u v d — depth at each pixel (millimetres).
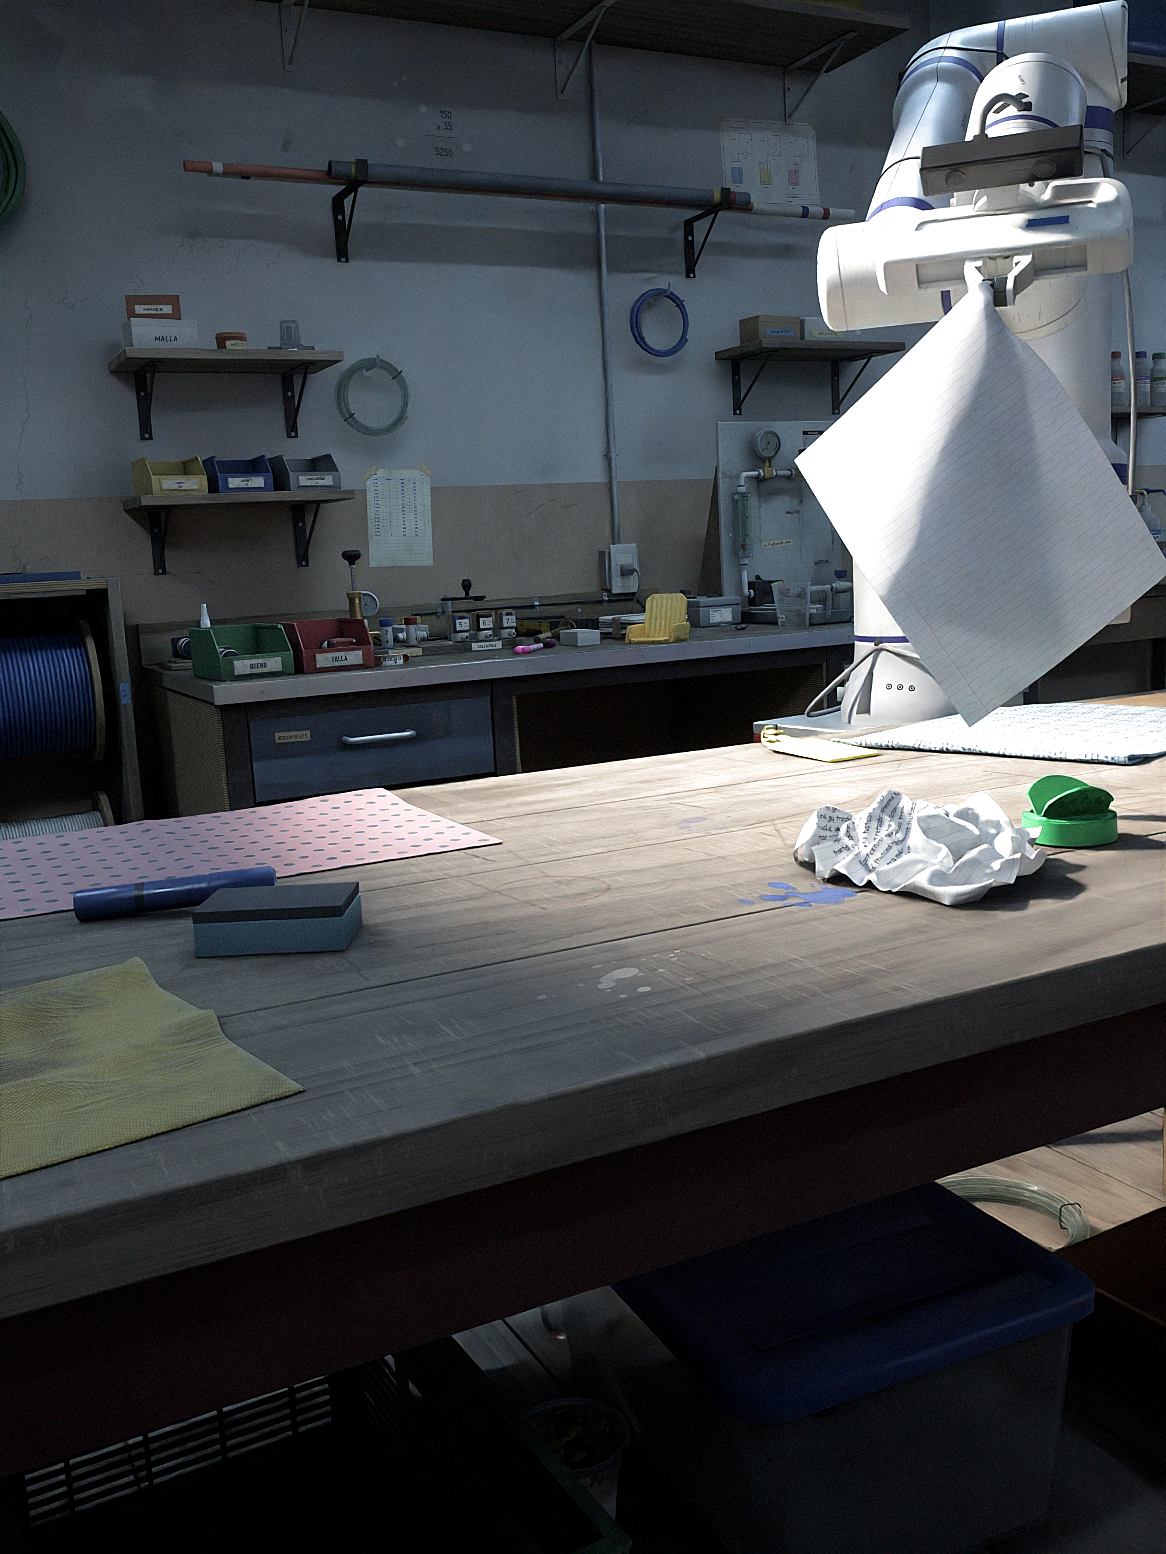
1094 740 1442
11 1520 886
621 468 3318
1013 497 1102
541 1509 924
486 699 2520
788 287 3468
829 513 1161
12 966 834
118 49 2711
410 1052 653
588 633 2723
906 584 1122
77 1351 563
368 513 3048
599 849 1070
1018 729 1545
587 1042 654
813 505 3340
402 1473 1185
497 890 957
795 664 2822
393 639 2768
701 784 1331
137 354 2601
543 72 3110
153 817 2918
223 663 2327
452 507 3136
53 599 2744
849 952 772
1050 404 1104
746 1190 709
